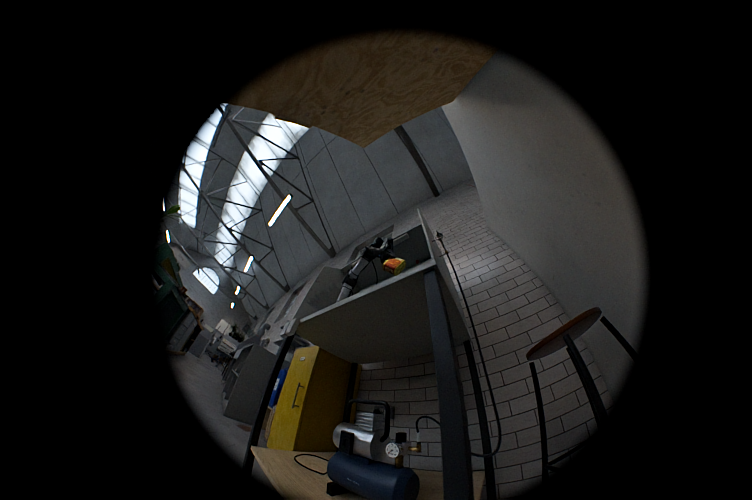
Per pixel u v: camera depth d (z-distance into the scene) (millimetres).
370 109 358
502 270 1059
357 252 3961
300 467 223
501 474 240
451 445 121
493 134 533
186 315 843
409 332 648
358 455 248
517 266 994
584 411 217
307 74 96
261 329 3618
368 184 4001
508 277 986
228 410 521
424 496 165
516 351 640
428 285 374
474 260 1311
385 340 709
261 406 352
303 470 211
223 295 8316
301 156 4253
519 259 1021
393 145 3474
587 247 319
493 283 1035
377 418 343
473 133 695
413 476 182
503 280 997
